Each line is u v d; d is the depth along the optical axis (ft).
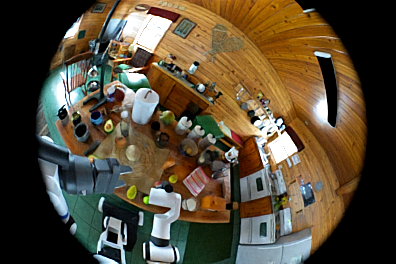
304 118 5.654
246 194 6.585
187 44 5.394
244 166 8.823
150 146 2.183
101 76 1.228
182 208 1.705
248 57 5.418
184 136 3.179
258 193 5.742
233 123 9.616
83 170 0.228
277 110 7.716
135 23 3.400
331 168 1.956
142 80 3.758
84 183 0.198
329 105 1.416
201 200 2.086
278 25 1.289
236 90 7.357
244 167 8.746
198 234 3.168
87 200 1.097
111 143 1.500
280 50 2.796
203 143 3.203
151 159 2.012
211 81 7.262
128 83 3.102
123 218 1.652
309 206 2.225
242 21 2.773
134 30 3.953
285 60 3.155
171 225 2.951
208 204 1.815
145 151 2.019
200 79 7.266
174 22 3.960
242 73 6.385
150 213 2.845
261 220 3.882
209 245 2.794
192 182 2.290
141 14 2.800
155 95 2.193
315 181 3.000
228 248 2.888
